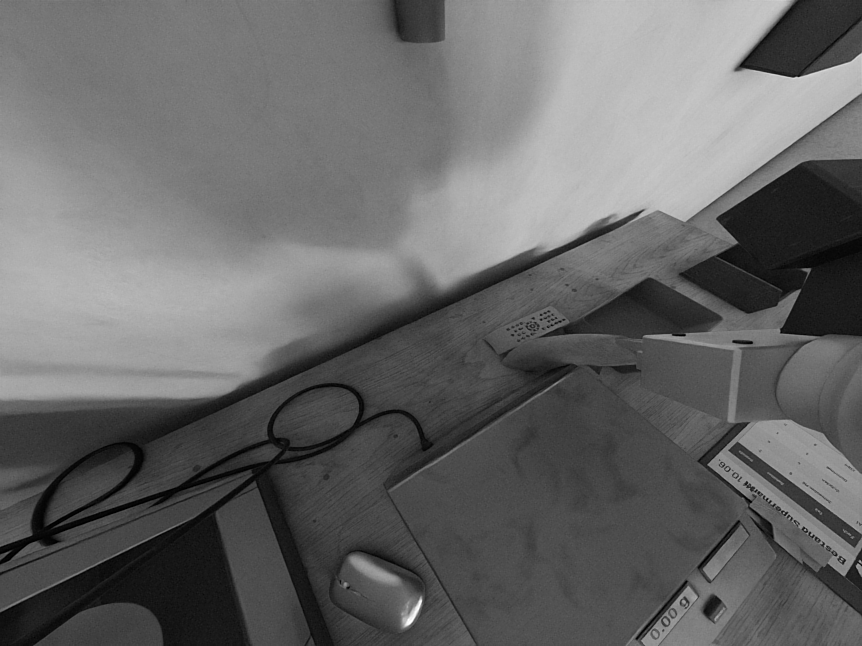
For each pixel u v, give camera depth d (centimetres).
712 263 45.3
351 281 28.4
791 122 62.3
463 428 30.0
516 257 48.7
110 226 13.3
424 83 14.7
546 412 26.5
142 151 11.4
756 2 22.0
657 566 20.1
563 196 36.1
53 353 18.0
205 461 32.7
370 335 46.3
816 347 9.3
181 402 33.2
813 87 48.2
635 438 25.2
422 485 23.0
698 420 35.8
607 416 26.3
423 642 24.4
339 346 43.5
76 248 13.4
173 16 8.9
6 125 9.2
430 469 23.6
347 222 20.8
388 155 17.5
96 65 9.0
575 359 29.0
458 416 35.9
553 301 47.4
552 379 30.9
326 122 14.0
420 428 32.1
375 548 28.1
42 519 29.4
